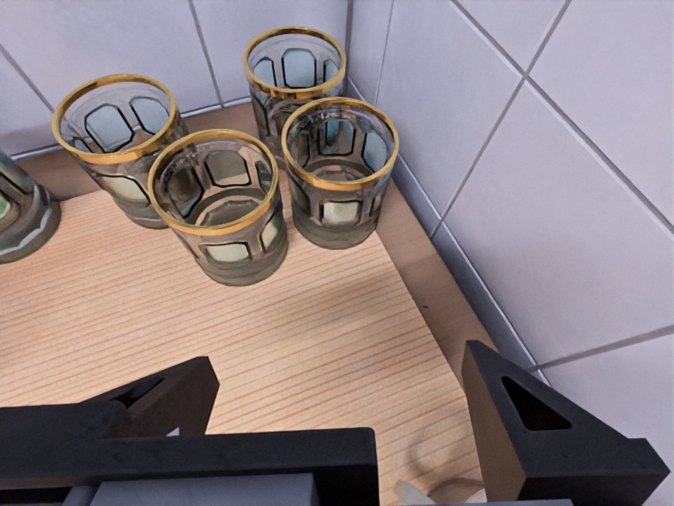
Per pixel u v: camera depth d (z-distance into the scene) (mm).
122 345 272
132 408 87
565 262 217
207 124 380
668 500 208
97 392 257
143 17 292
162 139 246
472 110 247
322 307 293
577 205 196
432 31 257
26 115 319
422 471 244
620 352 203
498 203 255
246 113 390
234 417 254
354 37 370
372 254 316
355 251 317
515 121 216
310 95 272
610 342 208
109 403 77
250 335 280
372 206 271
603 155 175
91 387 258
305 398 261
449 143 283
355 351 278
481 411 108
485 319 324
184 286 296
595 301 207
